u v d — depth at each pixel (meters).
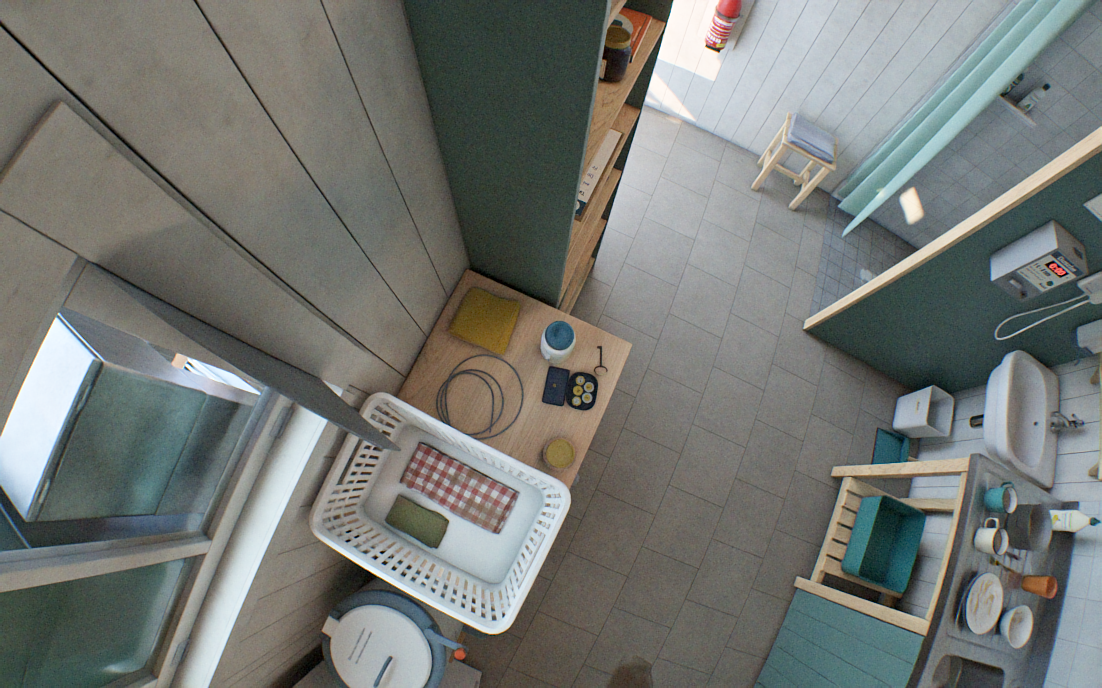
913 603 1.461
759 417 1.974
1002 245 0.997
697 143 2.439
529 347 1.160
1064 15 0.699
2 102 0.152
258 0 0.297
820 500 1.849
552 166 0.677
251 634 0.760
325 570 1.091
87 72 0.197
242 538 0.702
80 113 0.206
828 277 2.191
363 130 0.544
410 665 0.953
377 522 1.018
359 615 0.989
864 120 1.810
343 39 0.421
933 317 1.467
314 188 0.507
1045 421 1.111
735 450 1.930
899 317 1.598
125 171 0.252
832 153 1.882
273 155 0.416
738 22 1.725
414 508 1.013
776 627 1.674
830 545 1.633
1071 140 1.139
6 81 0.149
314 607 1.106
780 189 2.359
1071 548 0.860
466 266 1.225
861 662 1.092
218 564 0.683
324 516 0.860
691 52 2.027
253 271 0.448
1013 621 0.858
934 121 1.387
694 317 2.118
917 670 0.870
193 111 0.298
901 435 1.882
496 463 0.972
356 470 0.938
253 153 0.388
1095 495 0.852
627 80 0.804
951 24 1.163
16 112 0.163
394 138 0.622
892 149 1.713
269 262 0.486
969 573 0.931
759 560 1.775
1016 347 1.279
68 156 0.203
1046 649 0.778
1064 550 0.883
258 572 0.693
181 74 0.269
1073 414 0.979
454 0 0.444
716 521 1.836
